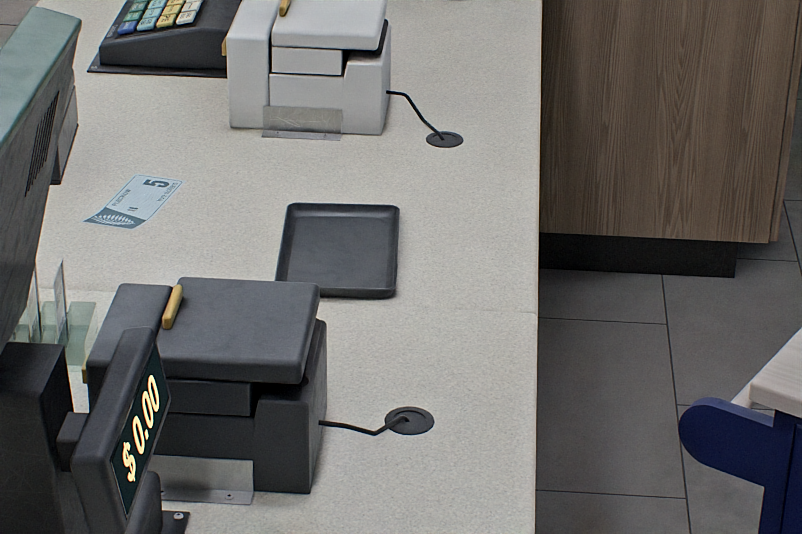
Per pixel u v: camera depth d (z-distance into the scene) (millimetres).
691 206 3762
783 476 1813
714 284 3815
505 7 2686
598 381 3472
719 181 3730
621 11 3571
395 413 1715
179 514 1564
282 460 1584
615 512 3102
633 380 3476
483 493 1607
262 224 2059
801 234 4022
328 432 1689
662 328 3651
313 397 1592
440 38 2573
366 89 2246
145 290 1662
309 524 1563
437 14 2657
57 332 1842
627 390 3445
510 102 2375
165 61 2448
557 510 3105
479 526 1564
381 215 2071
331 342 1832
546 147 3724
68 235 2029
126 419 1298
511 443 1677
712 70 3615
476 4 2696
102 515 1259
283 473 1591
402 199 2120
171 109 2341
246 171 2181
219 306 1618
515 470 1639
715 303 3744
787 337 3626
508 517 1576
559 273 3849
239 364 1541
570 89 3659
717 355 3562
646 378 3483
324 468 1638
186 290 1643
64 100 1383
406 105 2362
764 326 3664
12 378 1300
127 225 2036
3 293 1339
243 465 1588
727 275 3837
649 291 3785
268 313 1609
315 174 2176
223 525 1561
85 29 2586
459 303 1905
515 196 2131
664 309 3719
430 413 1716
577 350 3572
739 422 1862
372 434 1672
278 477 1594
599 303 3738
